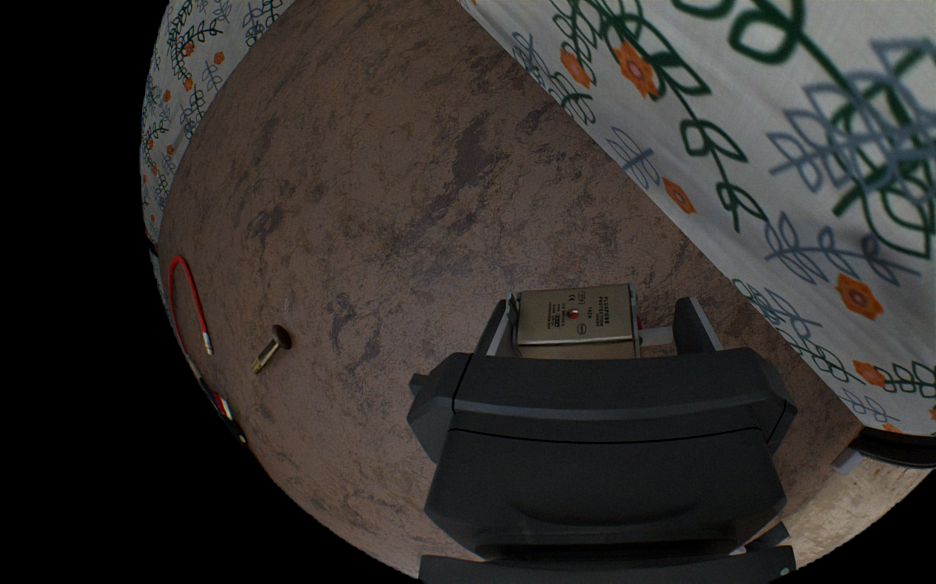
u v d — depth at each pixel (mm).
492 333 140
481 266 262
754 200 149
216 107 377
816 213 116
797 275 155
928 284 77
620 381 99
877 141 75
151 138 233
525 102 309
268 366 226
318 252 273
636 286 249
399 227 277
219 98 384
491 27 320
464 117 309
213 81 371
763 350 223
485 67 327
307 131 324
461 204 281
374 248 271
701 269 250
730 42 101
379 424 213
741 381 94
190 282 247
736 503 53
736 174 148
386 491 183
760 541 461
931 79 51
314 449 192
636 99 181
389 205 285
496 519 51
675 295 244
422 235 273
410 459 201
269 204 296
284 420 201
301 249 275
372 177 296
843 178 94
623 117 211
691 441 77
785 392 96
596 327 152
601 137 271
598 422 86
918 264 79
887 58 59
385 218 281
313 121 328
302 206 291
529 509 55
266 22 413
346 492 173
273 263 270
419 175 293
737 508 52
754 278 203
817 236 123
